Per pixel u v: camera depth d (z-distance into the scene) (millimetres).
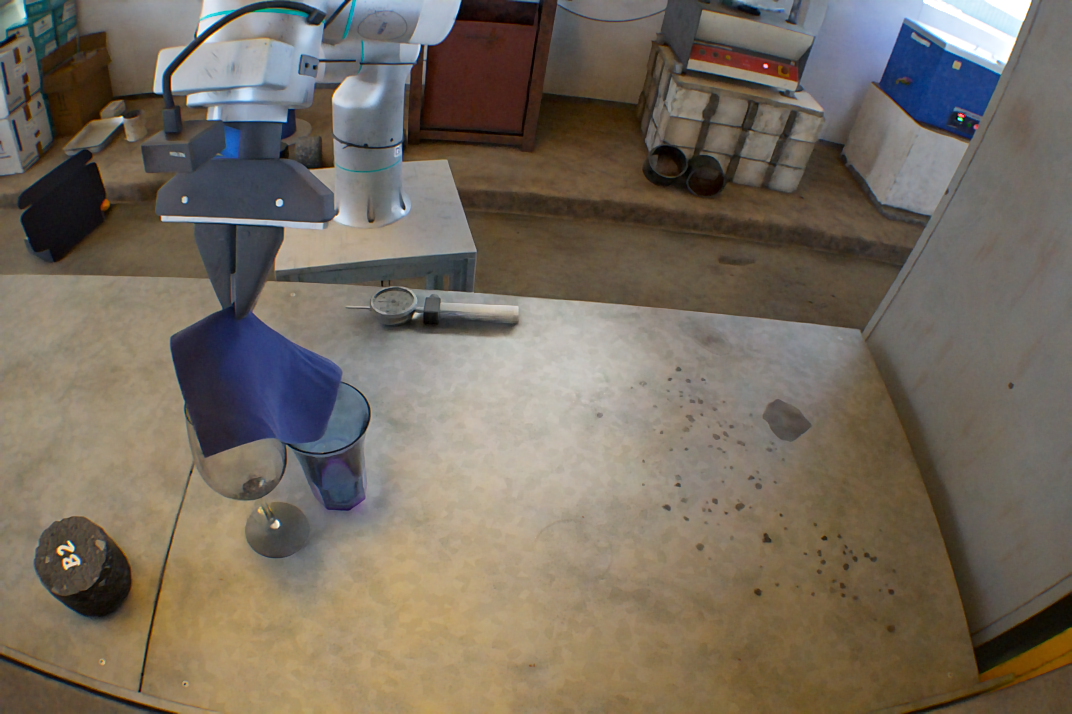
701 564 652
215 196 421
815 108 2479
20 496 556
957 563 719
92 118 2631
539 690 536
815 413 827
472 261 1148
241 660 504
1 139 2105
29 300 769
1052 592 528
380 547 618
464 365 804
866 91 3050
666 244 2531
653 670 563
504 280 2240
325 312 835
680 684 554
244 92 365
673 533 676
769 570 654
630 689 546
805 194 2848
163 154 325
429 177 1290
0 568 487
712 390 831
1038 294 617
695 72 2518
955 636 603
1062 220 566
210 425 423
